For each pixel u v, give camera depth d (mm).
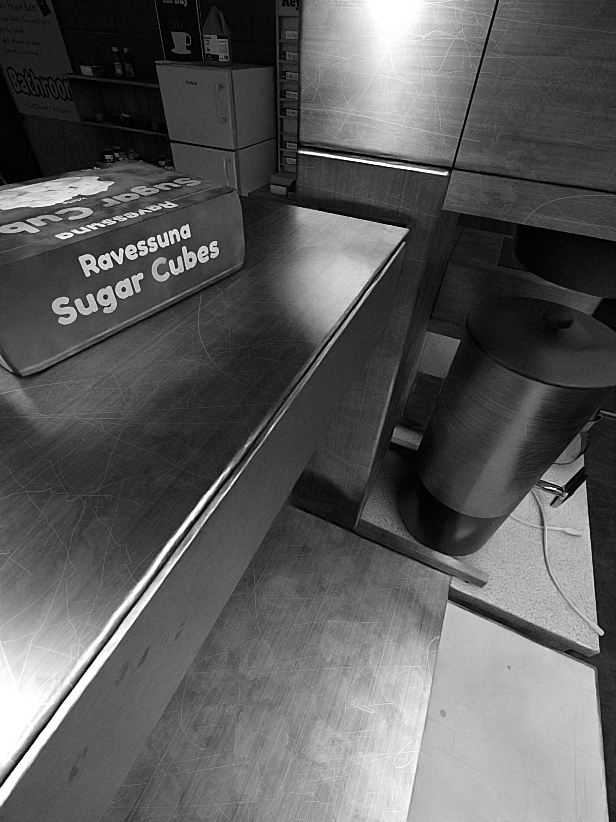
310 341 221
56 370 194
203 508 145
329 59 326
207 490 148
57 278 179
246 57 2659
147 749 518
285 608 651
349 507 783
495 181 333
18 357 180
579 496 944
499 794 566
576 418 507
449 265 742
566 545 850
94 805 133
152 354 206
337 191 393
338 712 555
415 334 581
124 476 151
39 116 3790
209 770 506
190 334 221
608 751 1293
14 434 163
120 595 119
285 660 598
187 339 217
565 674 678
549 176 315
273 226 346
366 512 888
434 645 621
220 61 2352
